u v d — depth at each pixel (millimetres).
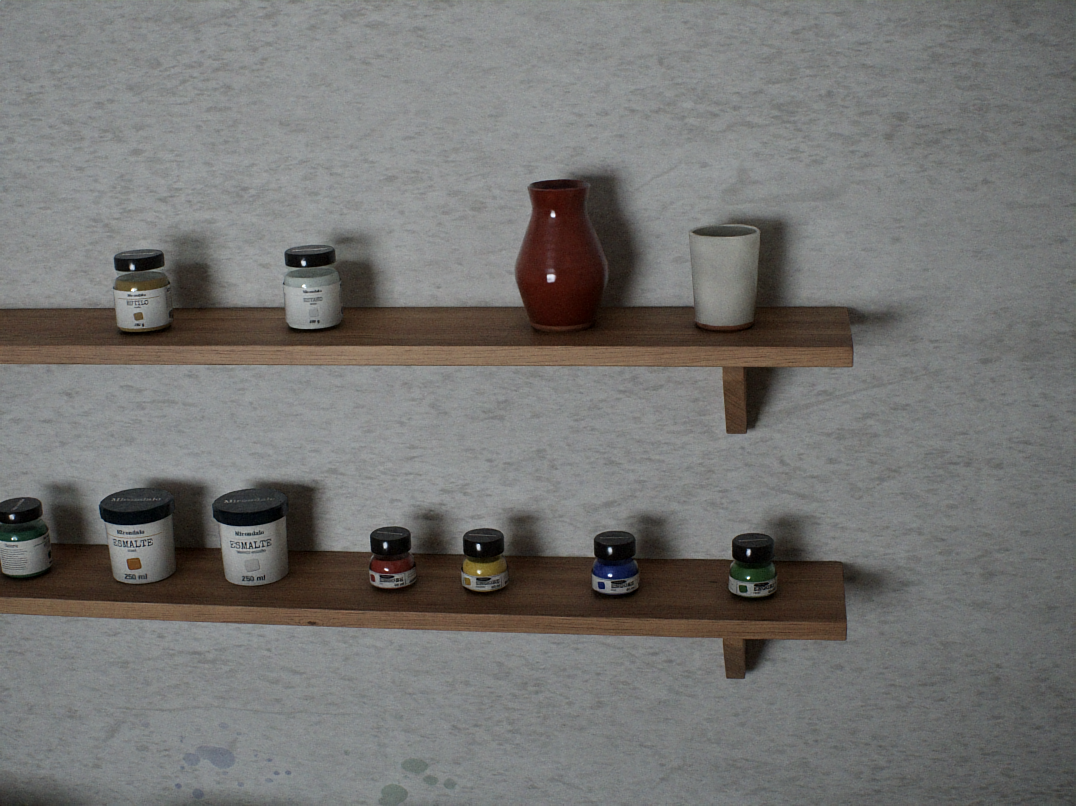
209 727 2102
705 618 1770
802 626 1752
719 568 1899
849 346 1660
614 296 1858
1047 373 1804
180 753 2120
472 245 1867
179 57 1858
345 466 1968
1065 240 1760
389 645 2026
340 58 1830
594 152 1815
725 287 1714
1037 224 1760
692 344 1691
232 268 1920
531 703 2018
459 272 1878
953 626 1904
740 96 1773
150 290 1810
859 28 1732
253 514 1874
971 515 1863
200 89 1865
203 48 1851
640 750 2013
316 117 1853
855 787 1983
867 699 1947
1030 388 1811
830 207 1791
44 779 2167
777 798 2003
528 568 1924
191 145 1885
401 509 1972
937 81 1735
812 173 1784
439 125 1834
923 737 1950
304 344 1755
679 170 1806
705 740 1996
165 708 2104
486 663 2012
